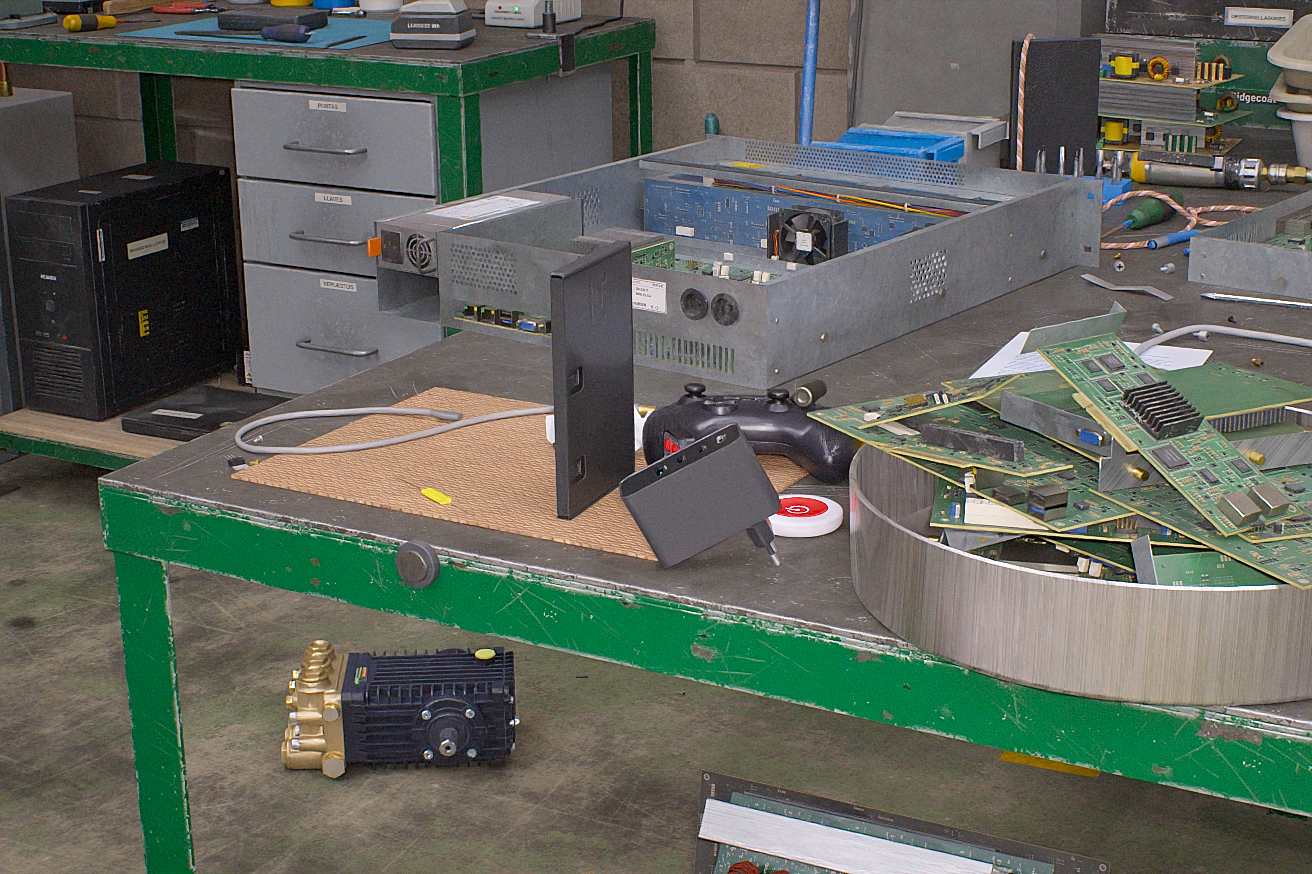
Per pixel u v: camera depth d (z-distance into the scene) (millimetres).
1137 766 1197
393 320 3526
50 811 2908
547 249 1850
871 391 1734
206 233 4258
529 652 3402
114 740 3117
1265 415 1306
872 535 1262
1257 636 1141
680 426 1433
